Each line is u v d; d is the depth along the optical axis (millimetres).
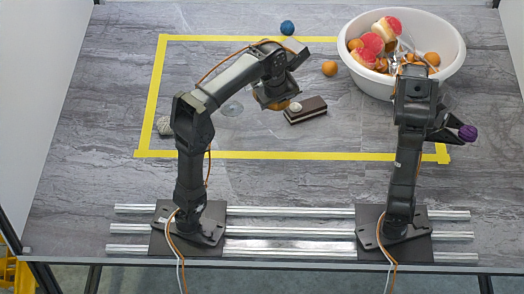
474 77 2317
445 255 1858
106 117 2231
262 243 1913
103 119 2225
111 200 2017
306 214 1956
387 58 2337
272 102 1820
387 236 1870
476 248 1890
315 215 1960
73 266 2828
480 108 2225
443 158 2095
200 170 1740
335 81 2318
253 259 1880
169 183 2053
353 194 2015
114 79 2344
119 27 2518
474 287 2733
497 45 2417
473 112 2215
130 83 2330
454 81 2307
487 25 2486
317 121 2203
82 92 2306
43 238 1937
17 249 1876
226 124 2202
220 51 2425
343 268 1886
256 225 1951
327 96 2273
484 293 2477
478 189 2018
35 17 2014
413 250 1859
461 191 2014
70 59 2339
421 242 1875
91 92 2306
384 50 2360
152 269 2812
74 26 2375
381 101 2254
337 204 1993
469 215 1935
